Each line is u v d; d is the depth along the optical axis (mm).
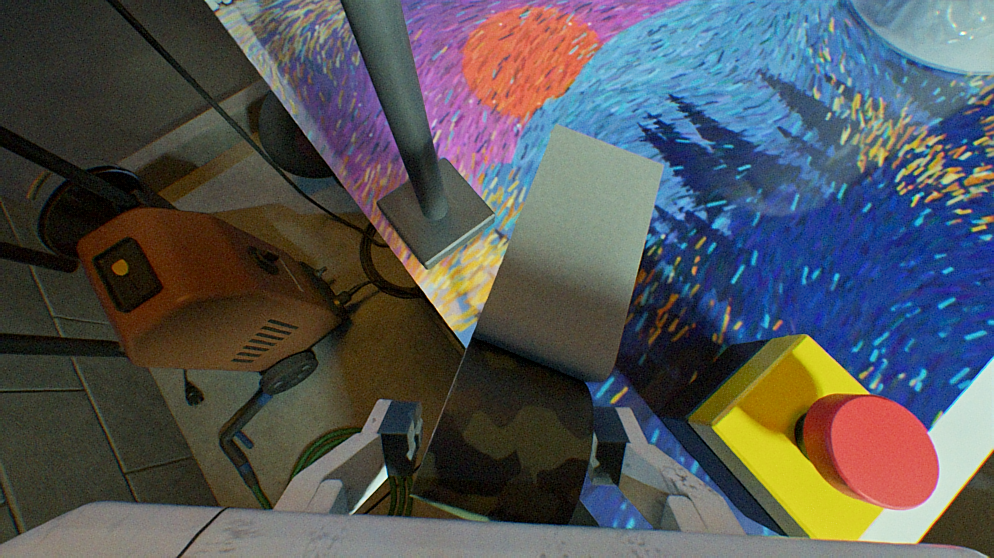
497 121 269
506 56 287
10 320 847
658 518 94
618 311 111
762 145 259
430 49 291
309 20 303
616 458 103
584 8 301
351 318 1145
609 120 268
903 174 250
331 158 262
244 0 311
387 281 1170
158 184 1276
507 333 107
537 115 270
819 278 229
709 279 230
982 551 934
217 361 770
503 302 108
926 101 268
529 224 117
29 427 733
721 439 155
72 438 788
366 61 120
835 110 267
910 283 227
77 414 831
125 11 484
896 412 132
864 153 255
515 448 96
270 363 947
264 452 1033
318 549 66
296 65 288
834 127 262
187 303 584
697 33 291
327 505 82
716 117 267
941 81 273
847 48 284
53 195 1005
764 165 254
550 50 289
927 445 129
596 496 195
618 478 106
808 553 65
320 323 962
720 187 249
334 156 262
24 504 647
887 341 217
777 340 179
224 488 1008
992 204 242
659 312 224
